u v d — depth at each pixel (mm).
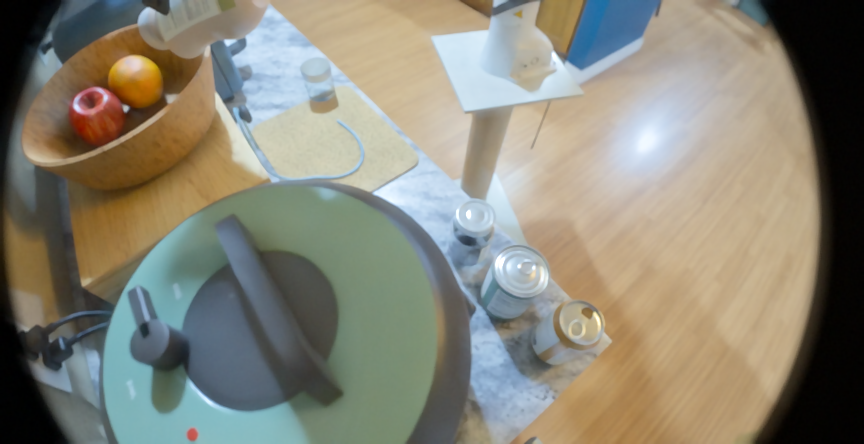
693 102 2162
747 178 1829
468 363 261
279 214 297
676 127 2033
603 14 1819
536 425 1238
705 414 1218
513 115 2074
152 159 396
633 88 2219
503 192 1768
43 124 404
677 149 1938
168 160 418
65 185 563
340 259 272
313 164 698
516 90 925
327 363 231
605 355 1362
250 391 221
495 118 1087
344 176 679
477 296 559
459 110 2099
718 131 2024
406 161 700
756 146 1965
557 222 1688
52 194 536
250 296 203
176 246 284
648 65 2361
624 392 1285
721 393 1254
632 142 1963
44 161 332
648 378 1307
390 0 2803
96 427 352
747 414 1194
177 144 413
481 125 1130
